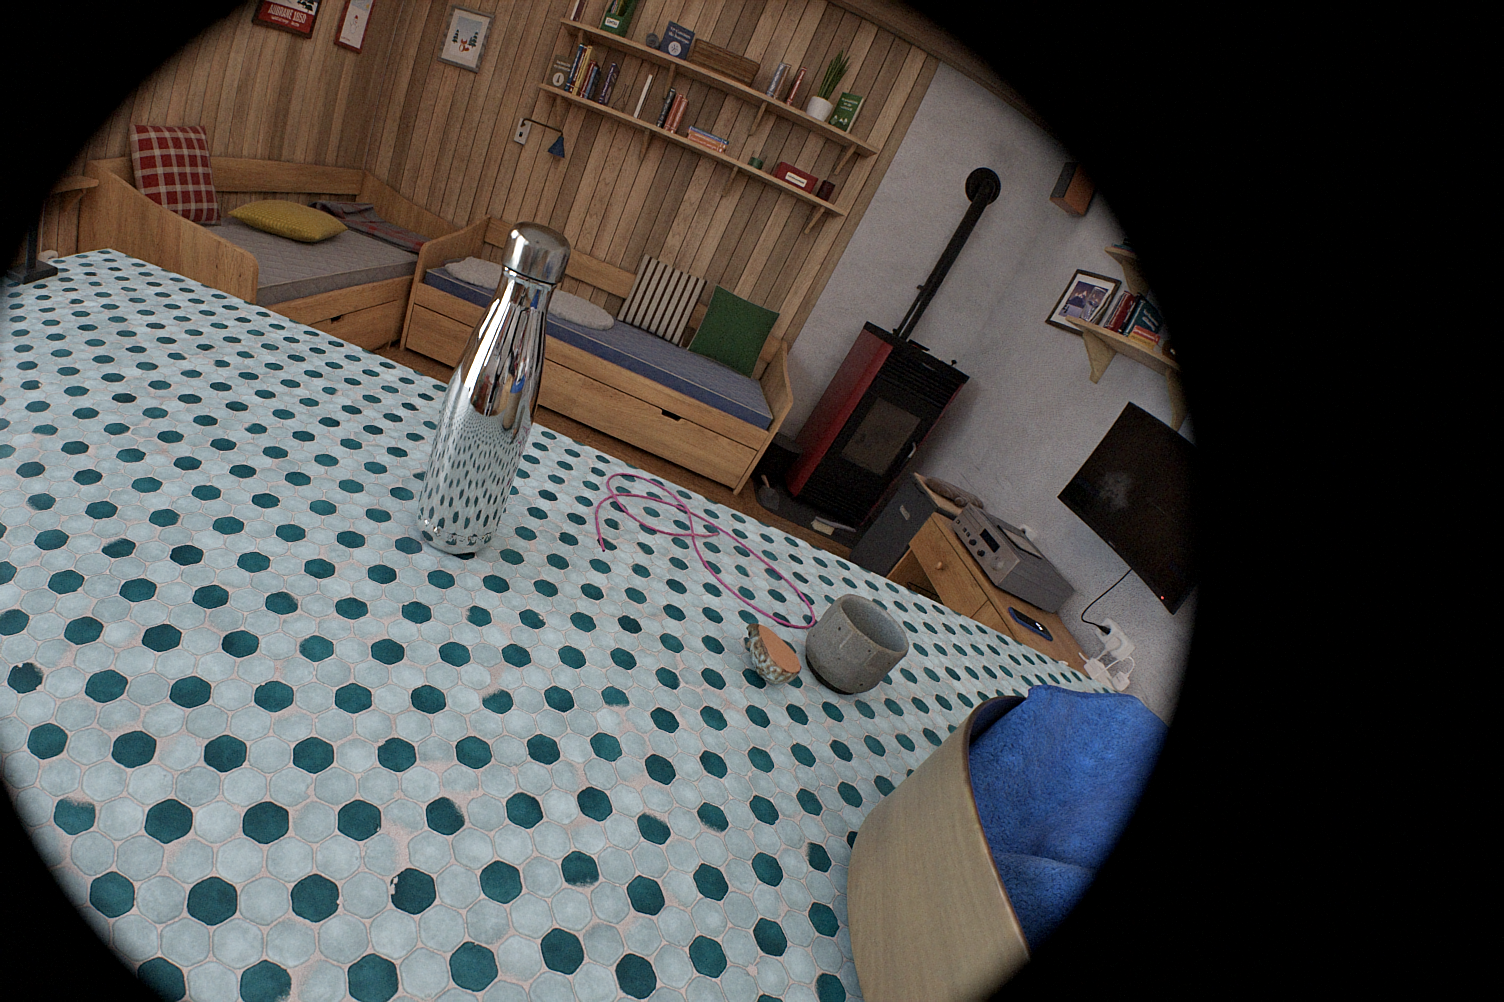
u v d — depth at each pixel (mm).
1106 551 1654
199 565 353
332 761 284
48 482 353
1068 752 337
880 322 3052
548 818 303
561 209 3108
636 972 250
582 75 2573
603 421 2834
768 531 723
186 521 379
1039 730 332
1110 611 1555
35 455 367
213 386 532
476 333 367
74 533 330
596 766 342
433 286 2697
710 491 2805
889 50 2356
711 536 652
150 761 246
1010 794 329
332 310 2157
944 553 1976
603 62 2680
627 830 313
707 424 2729
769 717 434
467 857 270
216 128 2028
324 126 2666
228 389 537
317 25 2203
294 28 2073
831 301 3057
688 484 2777
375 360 719
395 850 260
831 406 2966
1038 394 2280
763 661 452
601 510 608
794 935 290
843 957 286
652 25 2541
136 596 315
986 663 648
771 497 3013
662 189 2951
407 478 524
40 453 370
